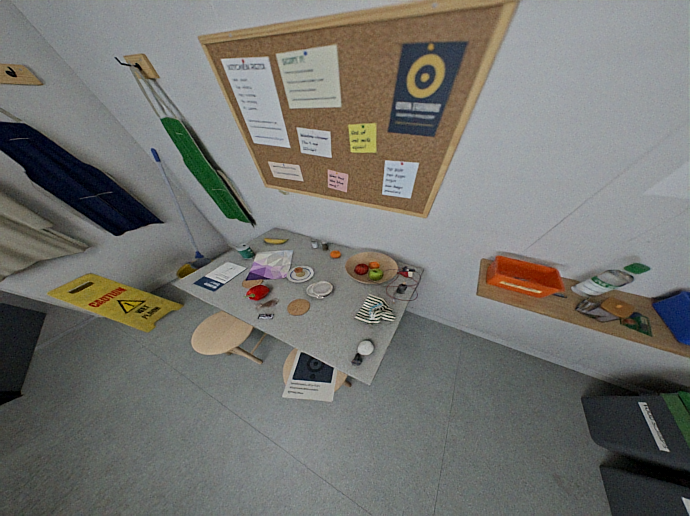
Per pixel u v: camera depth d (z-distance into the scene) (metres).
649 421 0.817
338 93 0.571
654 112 0.382
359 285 0.953
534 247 0.707
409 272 1.016
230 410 1.068
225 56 0.621
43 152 0.992
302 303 0.861
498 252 0.788
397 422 1.031
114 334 1.411
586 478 0.880
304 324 0.786
